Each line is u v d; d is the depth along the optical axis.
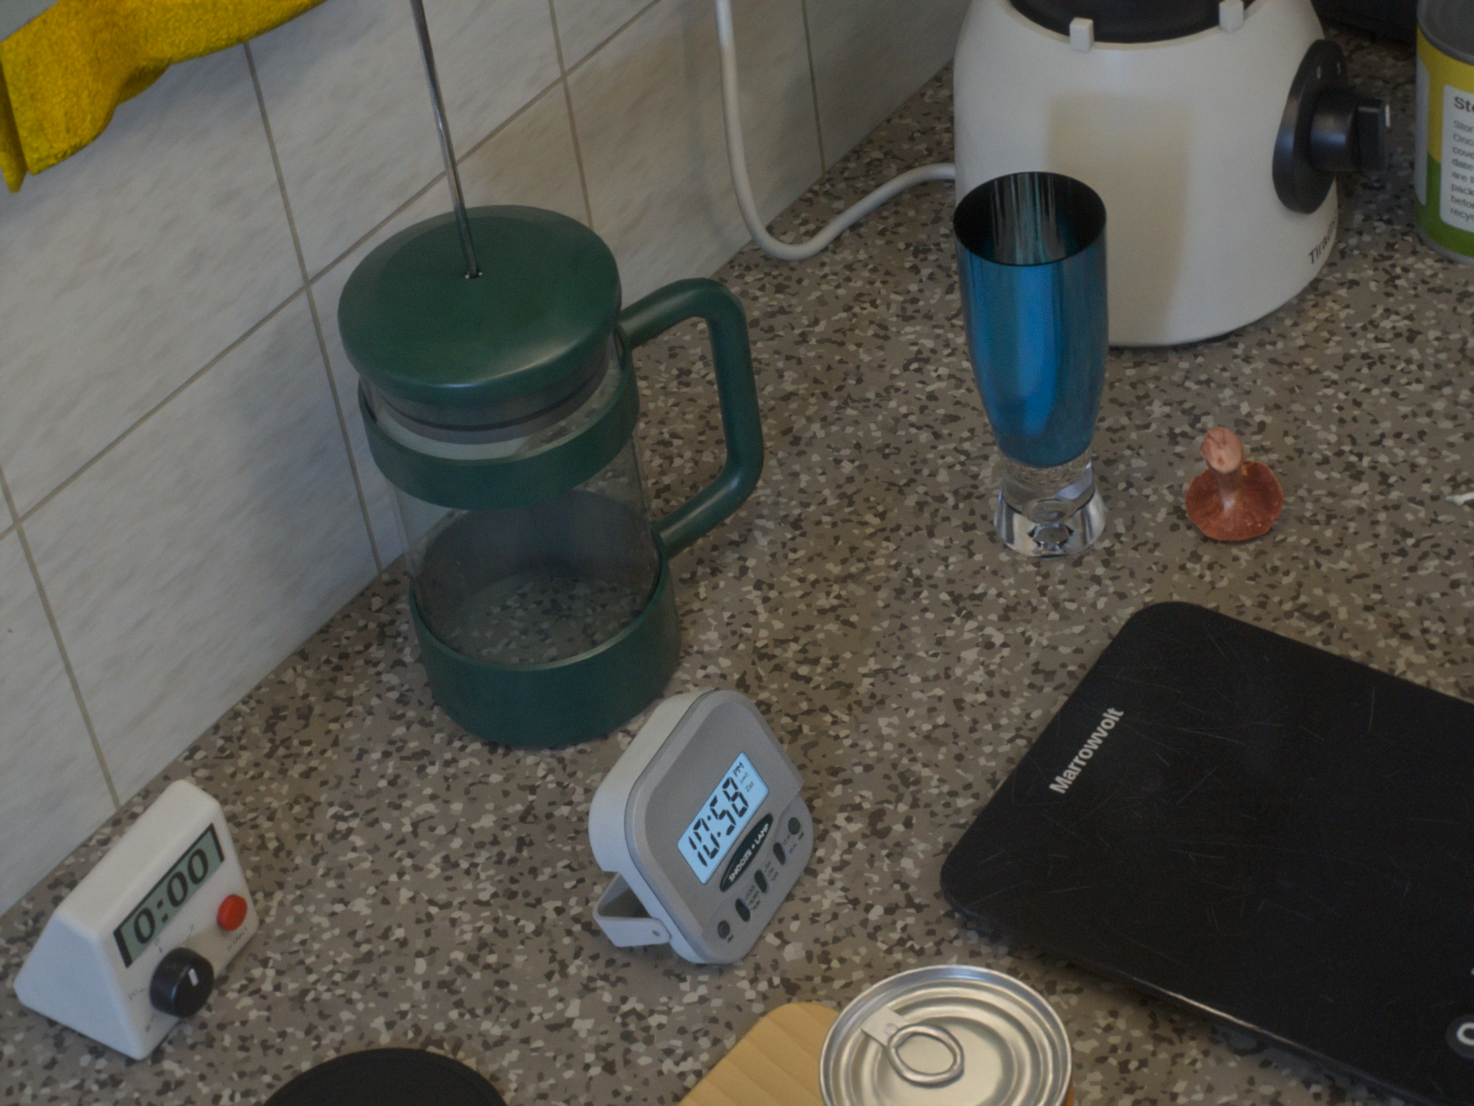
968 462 1.335
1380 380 1.345
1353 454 1.314
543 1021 1.145
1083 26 1.283
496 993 1.156
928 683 1.246
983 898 1.141
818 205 1.472
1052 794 1.173
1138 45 1.288
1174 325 1.352
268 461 1.241
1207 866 1.140
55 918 1.109
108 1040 1.149
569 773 1.231
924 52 1.521
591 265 1.152
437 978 1.164
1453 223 1.382
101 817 1.234
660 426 1.372
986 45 1.329
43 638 1.173
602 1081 1.122
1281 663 1.208
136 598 1.207
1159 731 1.190
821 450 1.350
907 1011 0.975
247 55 1.154
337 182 1.217
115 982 1.120
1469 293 1.379
